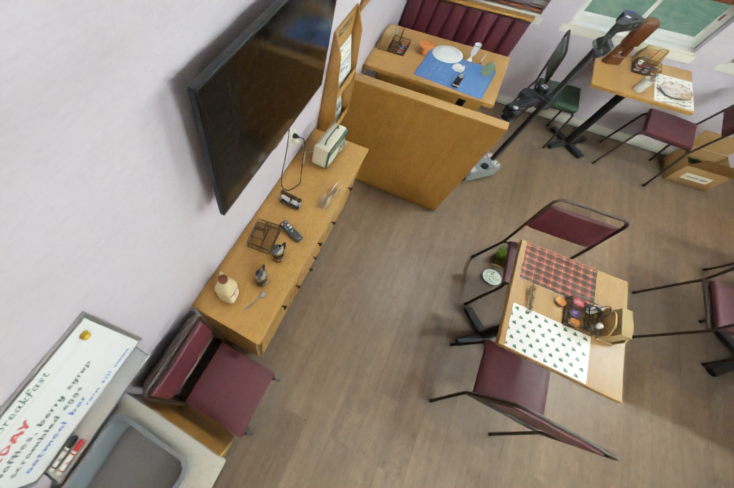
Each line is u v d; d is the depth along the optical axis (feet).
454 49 8.963
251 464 6.649
